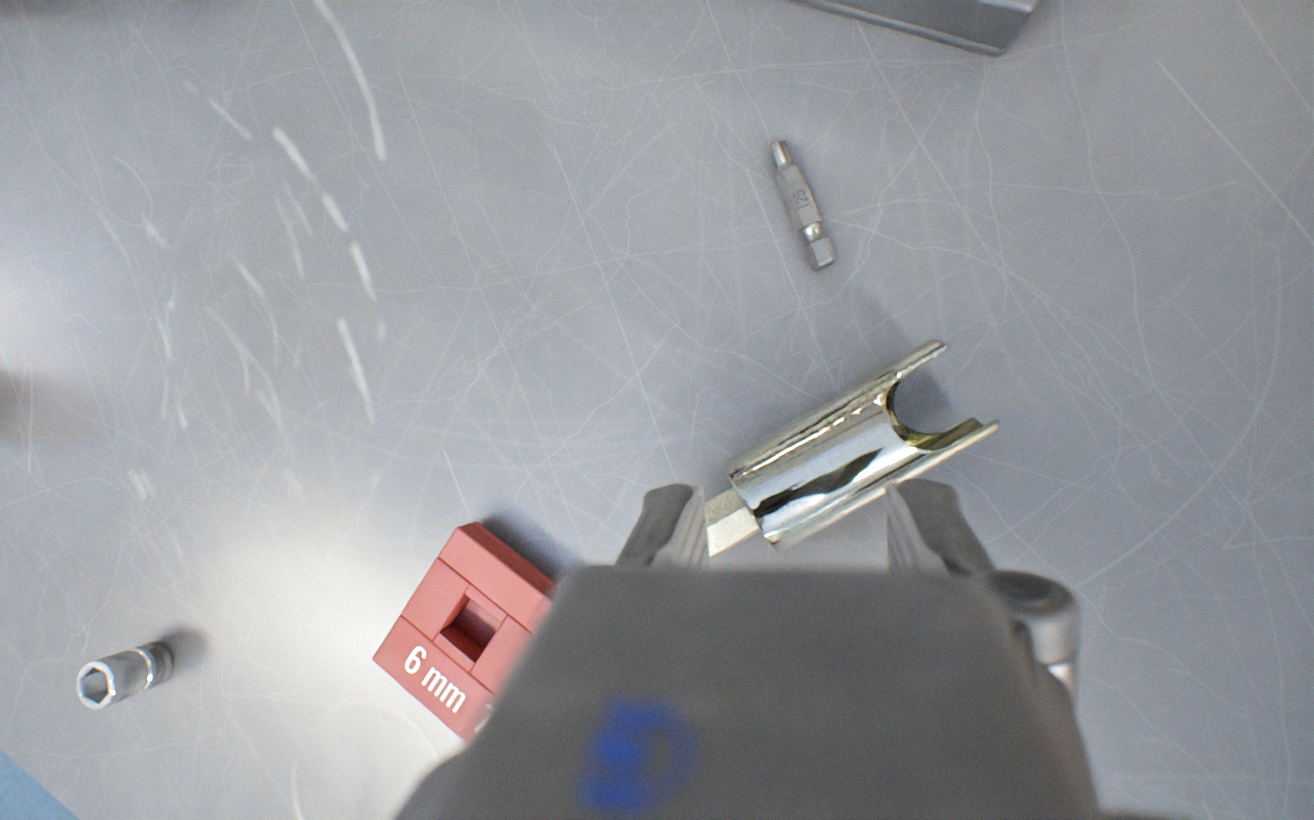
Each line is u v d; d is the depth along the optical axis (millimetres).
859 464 175
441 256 238
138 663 242
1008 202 195
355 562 239
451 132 239
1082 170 191
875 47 206
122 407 267
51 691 268
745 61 216
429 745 229
